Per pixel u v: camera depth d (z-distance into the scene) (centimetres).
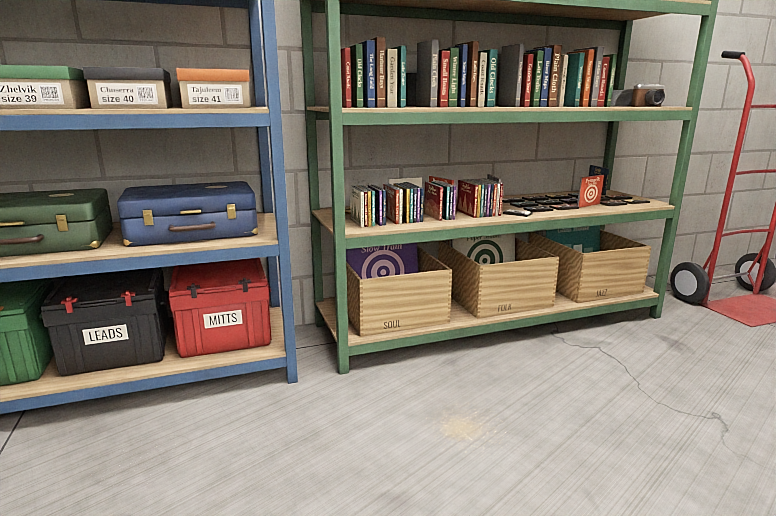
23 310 146.0
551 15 212.0
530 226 188.4
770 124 277.2
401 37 196.7
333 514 119.3
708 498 124.3
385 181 211.9
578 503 122.7
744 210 290.3
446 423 152.9
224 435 147.2
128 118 134.4
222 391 169.3
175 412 157.9
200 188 167.6
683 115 197.3
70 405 161.4
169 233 153.2
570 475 131.9
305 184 200.9
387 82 167.3
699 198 275.7
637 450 141.3
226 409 159.5
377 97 167.8
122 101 138.8
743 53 212.4
